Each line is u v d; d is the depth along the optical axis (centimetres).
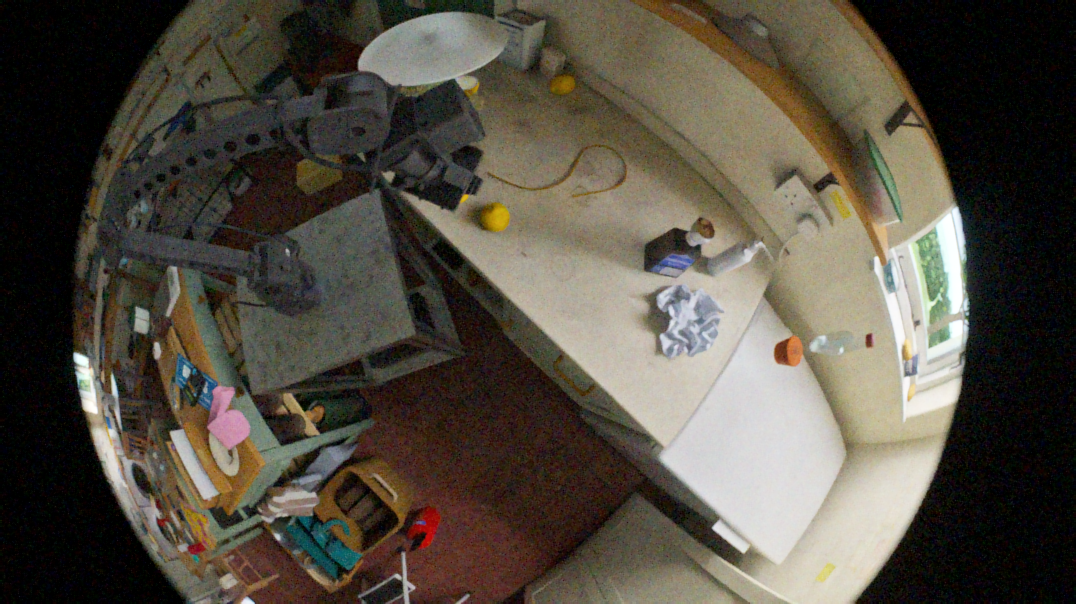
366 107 20.8
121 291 59.6
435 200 39.3
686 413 56.6
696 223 45.0
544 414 141.7
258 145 19.3
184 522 44.8
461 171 36.8
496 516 130.1
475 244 61.3
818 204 42.1
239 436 50.4
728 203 67.5
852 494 44.0
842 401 65.3
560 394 143.9
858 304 45.6
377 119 22.6
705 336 58.4
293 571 107.4
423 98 27.1
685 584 59.5
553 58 64.3
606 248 62.6
